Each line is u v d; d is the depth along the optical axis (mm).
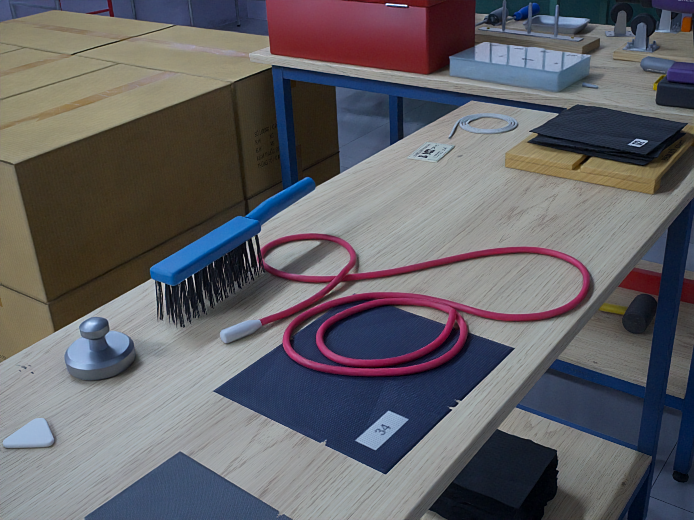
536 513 1407
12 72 2154
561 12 5082
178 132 1874
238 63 2124
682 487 1768
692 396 1683
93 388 812
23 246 1658
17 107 1876
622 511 1469
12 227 1651
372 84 1838
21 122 1774
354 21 1775
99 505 670
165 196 1886
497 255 1014
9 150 1620
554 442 1613
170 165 1876
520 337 854
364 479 682
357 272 993
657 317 1445
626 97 1533
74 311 1757
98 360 822
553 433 1636
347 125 3954
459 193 1184
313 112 2253
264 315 916
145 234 1865
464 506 1420
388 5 1706
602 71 1689
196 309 914
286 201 1025
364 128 3904
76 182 1682
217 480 689
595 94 1558
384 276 979
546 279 956
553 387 2093
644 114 1476
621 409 2005
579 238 1043
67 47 2376
